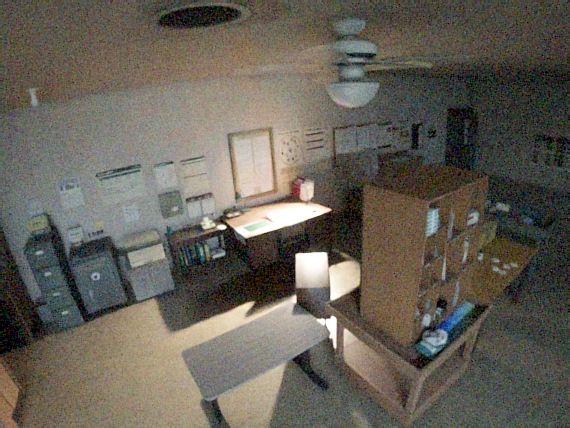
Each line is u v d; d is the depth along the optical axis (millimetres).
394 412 2372
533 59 2684
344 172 6584
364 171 6863
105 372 3044
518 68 3855
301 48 2441
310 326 2686
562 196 6810
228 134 4987
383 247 2230
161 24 1241
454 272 2398
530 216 4236
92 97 3779
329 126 6088
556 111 6598
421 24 1558
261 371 2241
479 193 2337
